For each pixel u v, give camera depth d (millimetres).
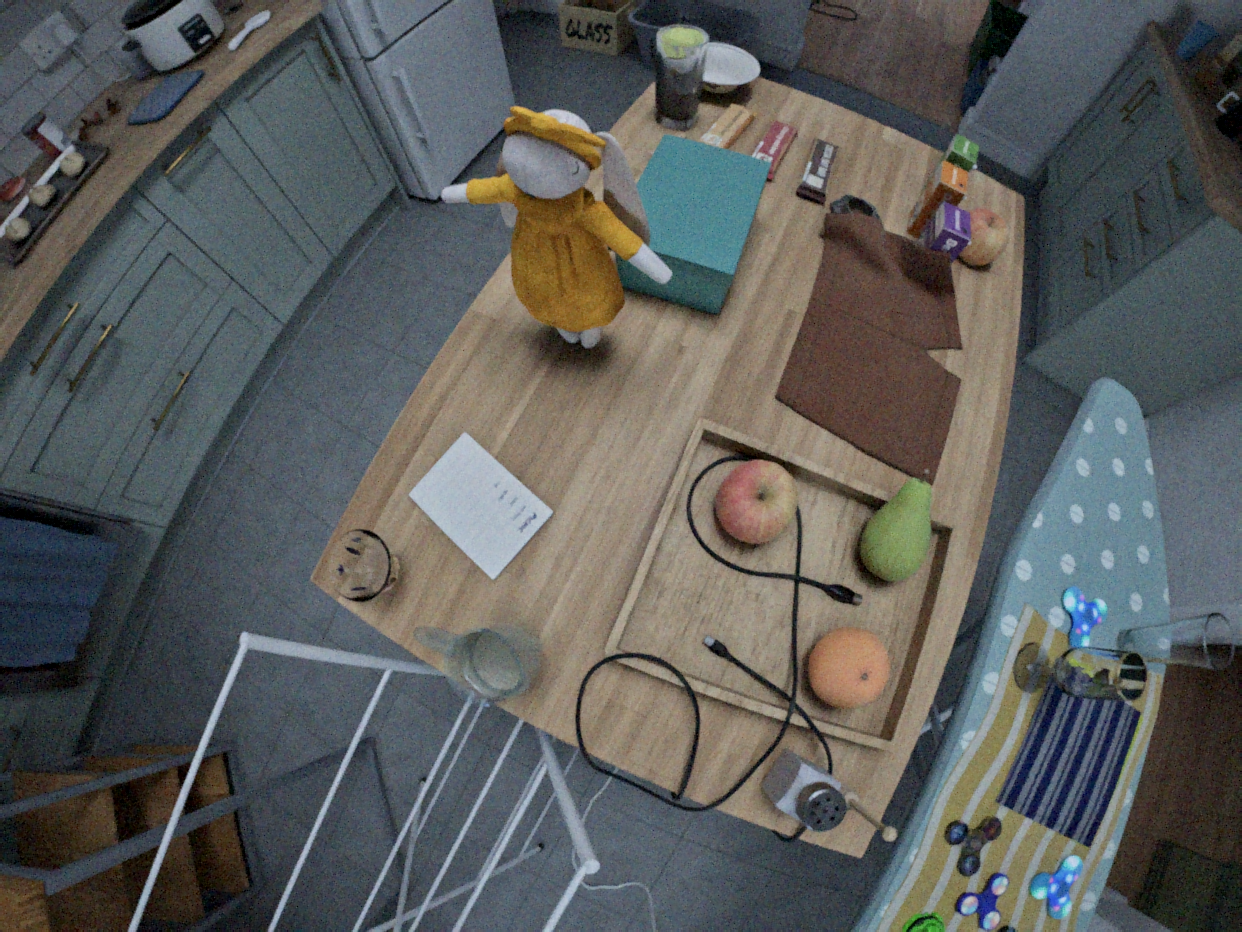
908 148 661
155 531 1197
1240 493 898
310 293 1559
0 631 699
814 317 554
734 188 508
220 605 1317
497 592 472
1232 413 989
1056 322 1387
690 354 544
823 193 601
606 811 1169
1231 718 1126
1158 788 1082
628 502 498
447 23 1252
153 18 696
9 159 723
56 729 944
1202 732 1124
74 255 715
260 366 1478
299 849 1096
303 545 1381
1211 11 874
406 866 788
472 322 559
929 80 2091
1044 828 403
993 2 1967
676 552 477
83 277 758
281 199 1196
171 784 920
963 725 449
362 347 1580
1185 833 1018
